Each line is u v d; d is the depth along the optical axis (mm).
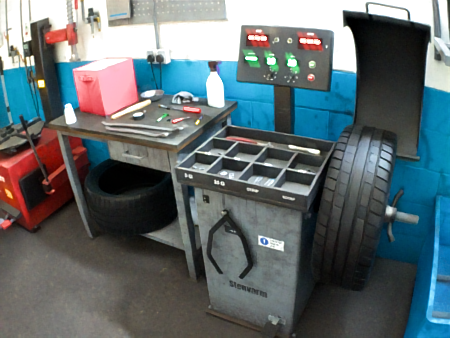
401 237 1993
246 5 1779
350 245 1142
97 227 2601
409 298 1800
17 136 2426
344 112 1827
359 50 1546
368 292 1901
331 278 1274
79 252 2358
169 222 2255
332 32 1368
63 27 2468
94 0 2206
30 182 2438
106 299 1985
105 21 2254
